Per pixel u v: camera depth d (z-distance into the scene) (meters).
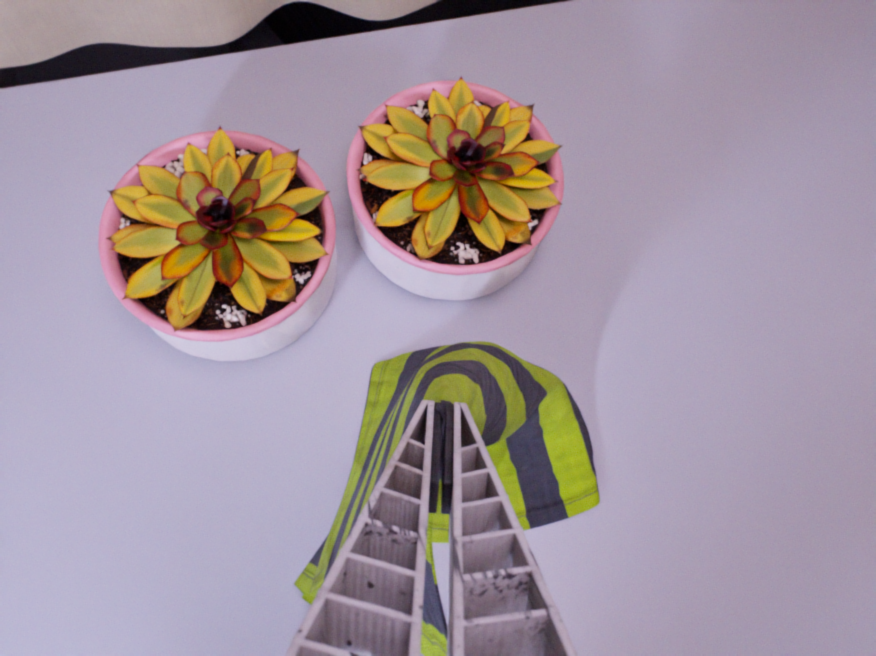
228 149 0.400
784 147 0.502
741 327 0.455
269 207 0.381
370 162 0.405
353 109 0.485
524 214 0.394
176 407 0.412
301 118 0.479
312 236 0.383
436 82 0.431
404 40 0.506
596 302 0.453
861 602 0.407
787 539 0.415
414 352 0.421
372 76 0.494
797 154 0.501
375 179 0.397
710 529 0.413
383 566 0.119
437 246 0.391
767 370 0.447
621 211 0.476
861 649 0.399
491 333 0.441
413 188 0.402
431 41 0.507
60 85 0.473
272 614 0.381
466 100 0.423
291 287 0.377
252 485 0.401
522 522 0.405
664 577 0.403
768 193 0.489
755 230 0.479
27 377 0.411
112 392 0.412
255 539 0.392
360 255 0.451
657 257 0.467
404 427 0.224
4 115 0.463
